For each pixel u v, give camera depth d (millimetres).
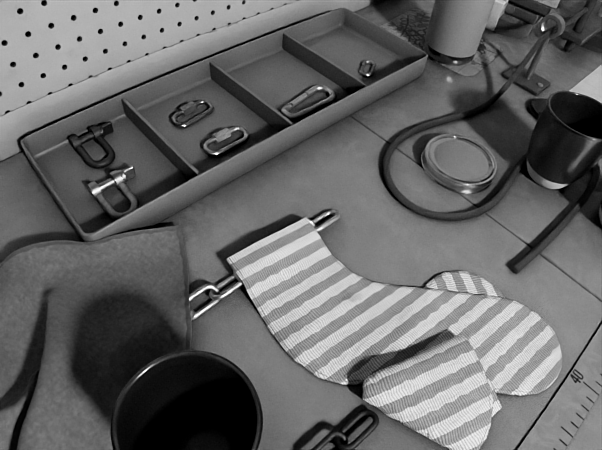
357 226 459
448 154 521
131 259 413
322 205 474
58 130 483
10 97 452
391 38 647
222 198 470
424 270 431
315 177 498
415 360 352
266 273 403
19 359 341
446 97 612
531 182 519
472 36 617
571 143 445
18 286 365
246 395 270
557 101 487
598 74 694
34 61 447
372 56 655
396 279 423
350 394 352
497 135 569
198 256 424
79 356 333
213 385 299
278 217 460
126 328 363
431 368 348
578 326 402
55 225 434
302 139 526
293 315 388
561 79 672
